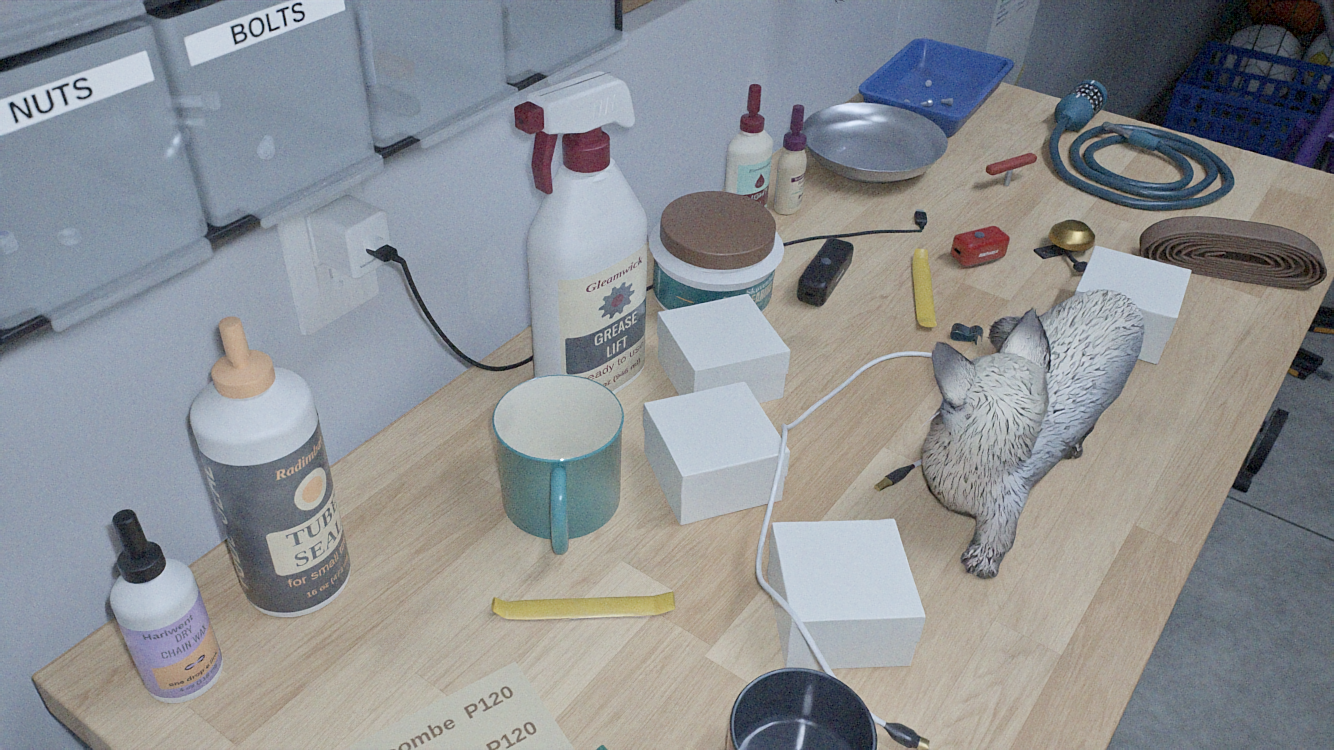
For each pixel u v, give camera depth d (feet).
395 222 2.701
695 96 3.607
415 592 2.449
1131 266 3.240
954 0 5.135
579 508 2.519
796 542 2.370
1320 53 9.878
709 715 2.229
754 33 3.759
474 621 2.392
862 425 2.919
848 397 3.006
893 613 2.231
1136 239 3.670
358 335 2.751
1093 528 2.657
